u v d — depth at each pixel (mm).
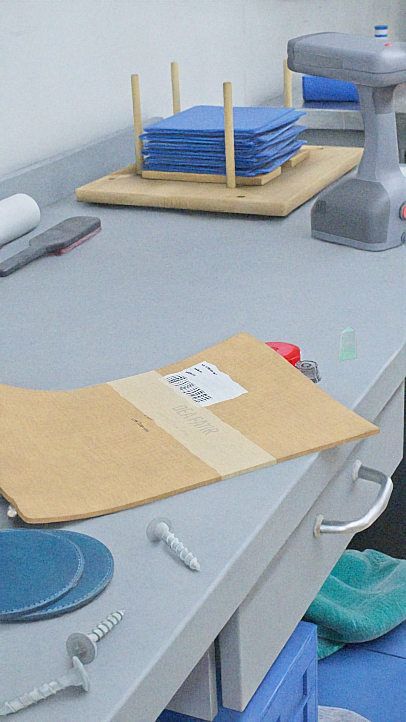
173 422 916
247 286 1243
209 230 1464
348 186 1362
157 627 663
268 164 1613
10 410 911
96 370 1037
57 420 923
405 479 2033
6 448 860
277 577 903
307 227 1455
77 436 898
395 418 1193
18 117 1585
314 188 1573
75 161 1684
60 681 605
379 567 1900
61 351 1086
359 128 2240
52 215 1574
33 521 761
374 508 997
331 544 1032
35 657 642
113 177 1661
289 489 813
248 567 753
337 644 1754
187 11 2020
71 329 1142
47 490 808
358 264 1299
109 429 909
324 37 1350
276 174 1612
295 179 1595
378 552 1936
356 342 1072
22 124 1596
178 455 861
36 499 791
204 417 922
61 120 1687
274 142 1602
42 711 599
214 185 1584
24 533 752
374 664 1717
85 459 861
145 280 1280
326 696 1654
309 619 1741
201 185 1588
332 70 1310
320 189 1597
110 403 957
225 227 1473
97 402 960
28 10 1576
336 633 1743
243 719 952
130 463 852
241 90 2280
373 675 1693
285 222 1482
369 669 1707
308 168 1656
